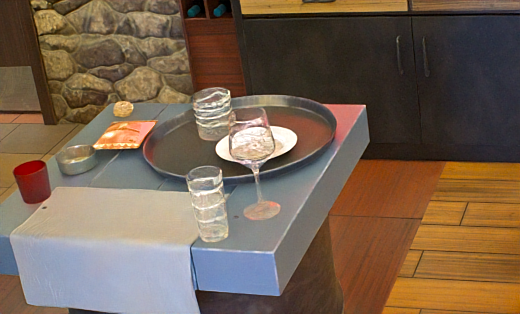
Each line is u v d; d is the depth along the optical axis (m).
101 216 2.062
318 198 2.079
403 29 3.853
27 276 2.068
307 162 2.137
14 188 4.363
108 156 2.310
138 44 4.593
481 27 3.754
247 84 4.159
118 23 4.578
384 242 3.593
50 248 2.011
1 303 3.564
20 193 2.204
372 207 3.820
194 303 1.961
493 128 3.909
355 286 3.377
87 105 4.820
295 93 4.109
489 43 3.771
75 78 4.776
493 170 3.944
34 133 4.860
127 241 1.955
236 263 1.893
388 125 4.043
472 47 3.798
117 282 1.997
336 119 2.259
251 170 2.144
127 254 1.954
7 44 4.945
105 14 4.579
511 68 3.785
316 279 2.177
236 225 1.961
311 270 2.154
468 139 3.961
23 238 2.027
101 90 4.759
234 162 2.187
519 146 3.940
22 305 3.536
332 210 3.840
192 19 4.147
